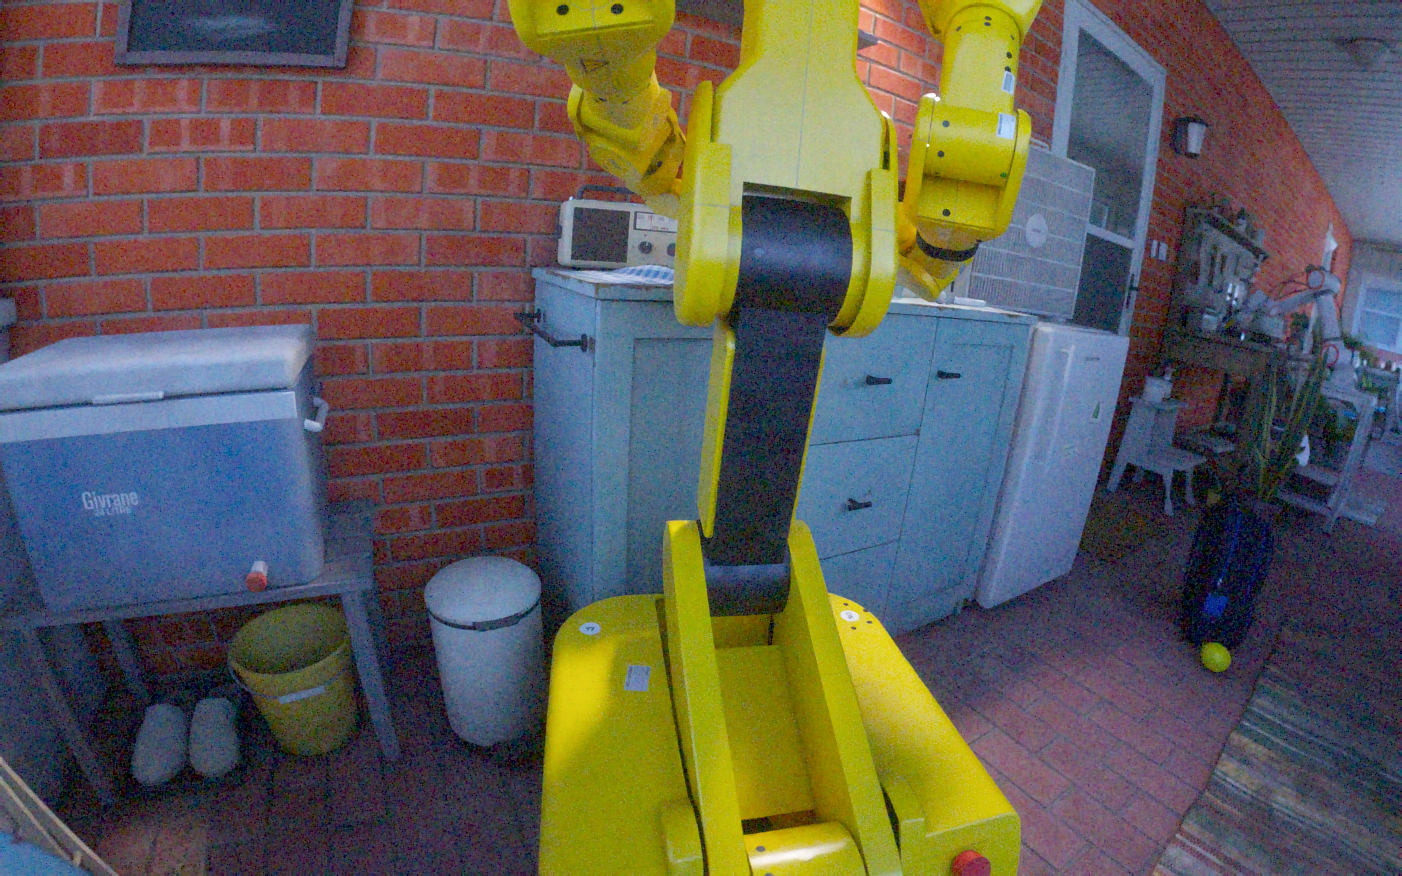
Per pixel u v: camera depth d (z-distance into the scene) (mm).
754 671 780
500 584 964
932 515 1422
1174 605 1779
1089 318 2442
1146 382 2702
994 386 1414
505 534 1298
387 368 1058
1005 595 1657
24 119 537
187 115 715
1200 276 2997
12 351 621
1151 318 2807
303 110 830
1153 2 2135
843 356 1107
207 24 670
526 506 1313
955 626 1607
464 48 952
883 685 789
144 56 621
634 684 736
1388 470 4172
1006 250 1621
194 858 603
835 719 629
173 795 686
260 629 905
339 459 1047
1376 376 6612
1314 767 1029
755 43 560
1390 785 934
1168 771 1075
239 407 653
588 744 625
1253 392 2572
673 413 954
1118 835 920
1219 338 2678
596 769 592
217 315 844
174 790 686
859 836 538
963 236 686
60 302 662
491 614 913
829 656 686
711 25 1201
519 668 972
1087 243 2280
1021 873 852
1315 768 1026
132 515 588
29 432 477
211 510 658
